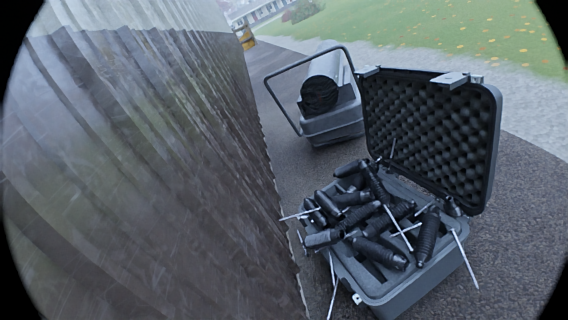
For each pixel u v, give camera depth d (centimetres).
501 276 64.2
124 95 41.5
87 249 20.2
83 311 18.5
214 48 189.9
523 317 52.9
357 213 81.0
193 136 62.4
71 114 27.7
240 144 113.0
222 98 125.4
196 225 44.3
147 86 51.8
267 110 282.2
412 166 87.0
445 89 60.7
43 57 25.3
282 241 95.9
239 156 92.6
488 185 58.8
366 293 63.8
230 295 43.0
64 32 29.5
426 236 64.0
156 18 80.5
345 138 157.6
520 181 83.4
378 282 64.7
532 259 62.6
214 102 103.6
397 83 78.3
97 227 24.5
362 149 143.8
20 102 20.2
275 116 254.4
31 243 16.9
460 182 69.3
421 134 76.2
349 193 89.1
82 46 32.1
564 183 72.7
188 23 127.2
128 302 22.4
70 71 30.4
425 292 69.4
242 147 113.8
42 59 25.1
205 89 100.5
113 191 29.3
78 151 26.6
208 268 41.0
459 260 70.1
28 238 16.8
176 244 36.2
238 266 51.9
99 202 26.0
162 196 38.8
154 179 38.9
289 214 127.5
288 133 207.1
